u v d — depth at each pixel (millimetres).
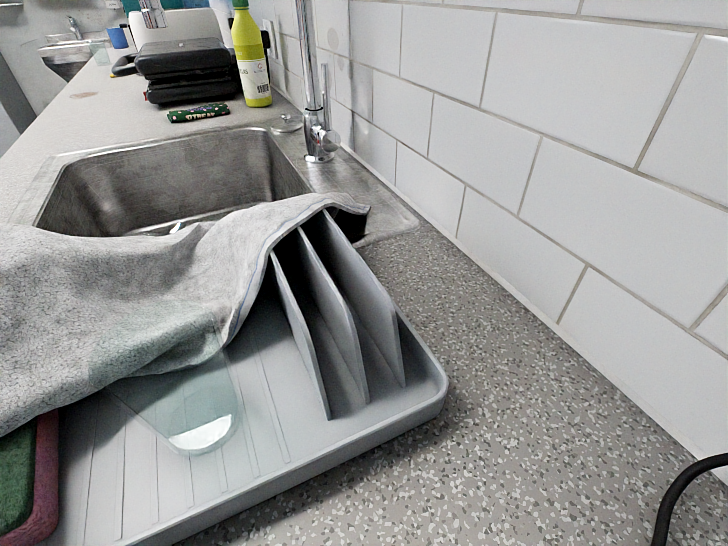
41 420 223
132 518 200
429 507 208
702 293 200
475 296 346
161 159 708
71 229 559
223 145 744
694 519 199
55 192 549
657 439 235
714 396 209
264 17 911
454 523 202
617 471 221
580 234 263
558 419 248
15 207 503
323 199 335
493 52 286
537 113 266
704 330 205
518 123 285
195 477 217
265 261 276
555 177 268
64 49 2371
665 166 199
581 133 239
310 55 501
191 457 226
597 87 221
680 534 194
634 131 209
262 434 238
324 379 269
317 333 304
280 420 245
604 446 233
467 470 224
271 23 849
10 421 200
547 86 252
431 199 438
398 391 261
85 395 230
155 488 212
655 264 220
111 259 281
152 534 175
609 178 231
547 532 197
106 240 303
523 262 326
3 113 2338
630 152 214
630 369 256
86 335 237
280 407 252
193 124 779
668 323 223
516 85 276
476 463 227
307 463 202
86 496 208
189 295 318
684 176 192
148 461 224
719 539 191
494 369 281
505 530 199
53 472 212
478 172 346
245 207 828
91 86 1117
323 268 263
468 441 238
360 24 470
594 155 236
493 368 282
